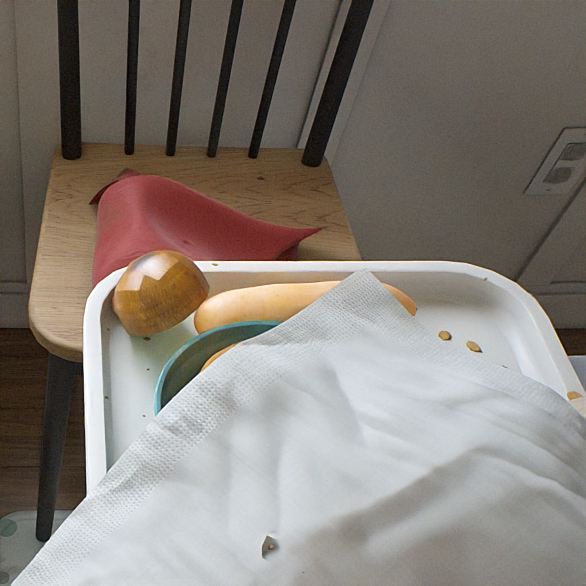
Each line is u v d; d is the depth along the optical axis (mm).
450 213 1330
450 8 1057
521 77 1139
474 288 501
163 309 437
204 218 915
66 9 935
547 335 467
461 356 412
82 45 1079
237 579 342
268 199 1031
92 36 1070
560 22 1080
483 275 494
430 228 1355
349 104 1151
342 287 429
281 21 965
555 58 1120
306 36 1078
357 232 1357
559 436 363
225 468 363
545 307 1505
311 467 356
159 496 371
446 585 341
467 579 341
